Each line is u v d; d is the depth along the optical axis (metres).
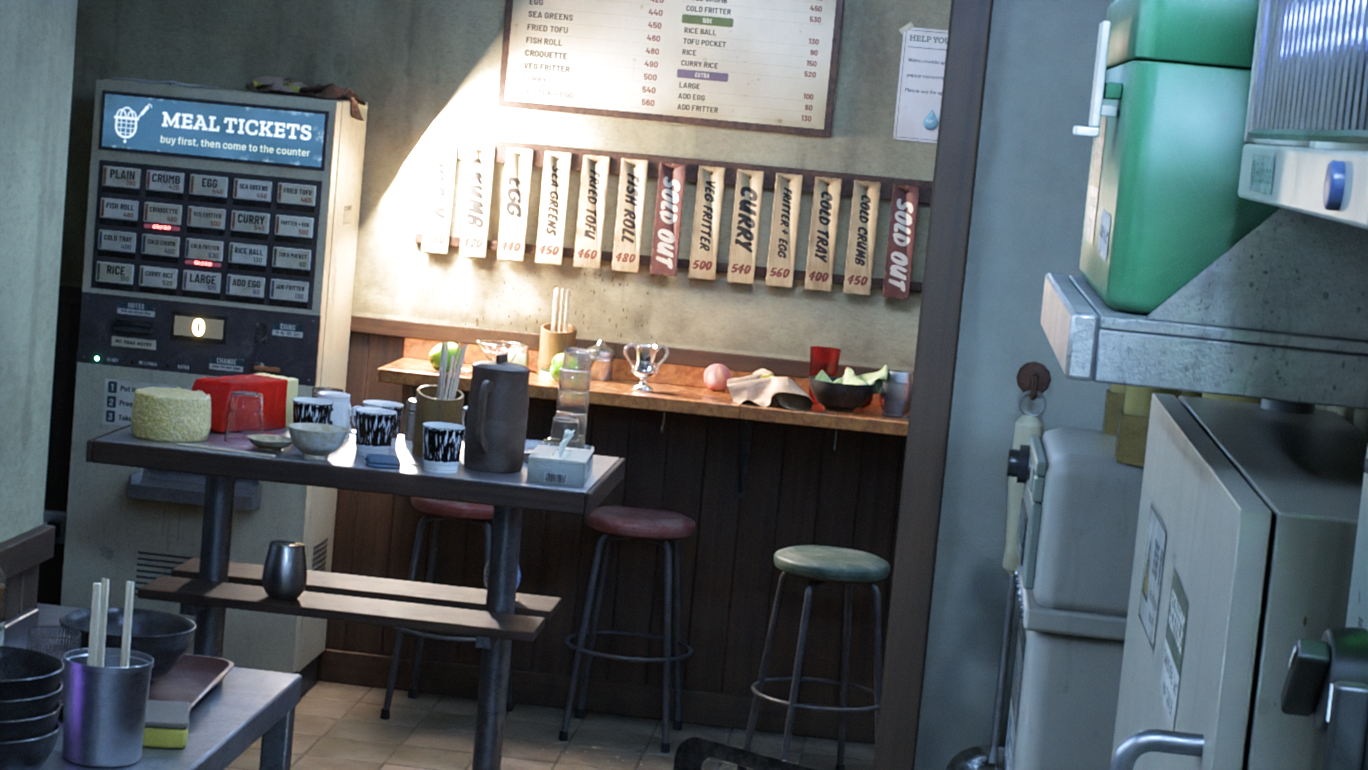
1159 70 1.102
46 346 3.637
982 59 1.972
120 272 6.930
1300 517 1.005
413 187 7.226
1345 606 1.006
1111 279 1.119
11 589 3.595
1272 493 1.060
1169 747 1.049
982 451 2.016
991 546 2.023
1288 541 1.006
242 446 5.310
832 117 7.085
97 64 7.282
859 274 7.096
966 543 2.024
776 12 7.067
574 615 7.300
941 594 2.030
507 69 7.155
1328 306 1.087
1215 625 1.048
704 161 7.123
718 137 7.130
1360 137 0.774
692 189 7.150
